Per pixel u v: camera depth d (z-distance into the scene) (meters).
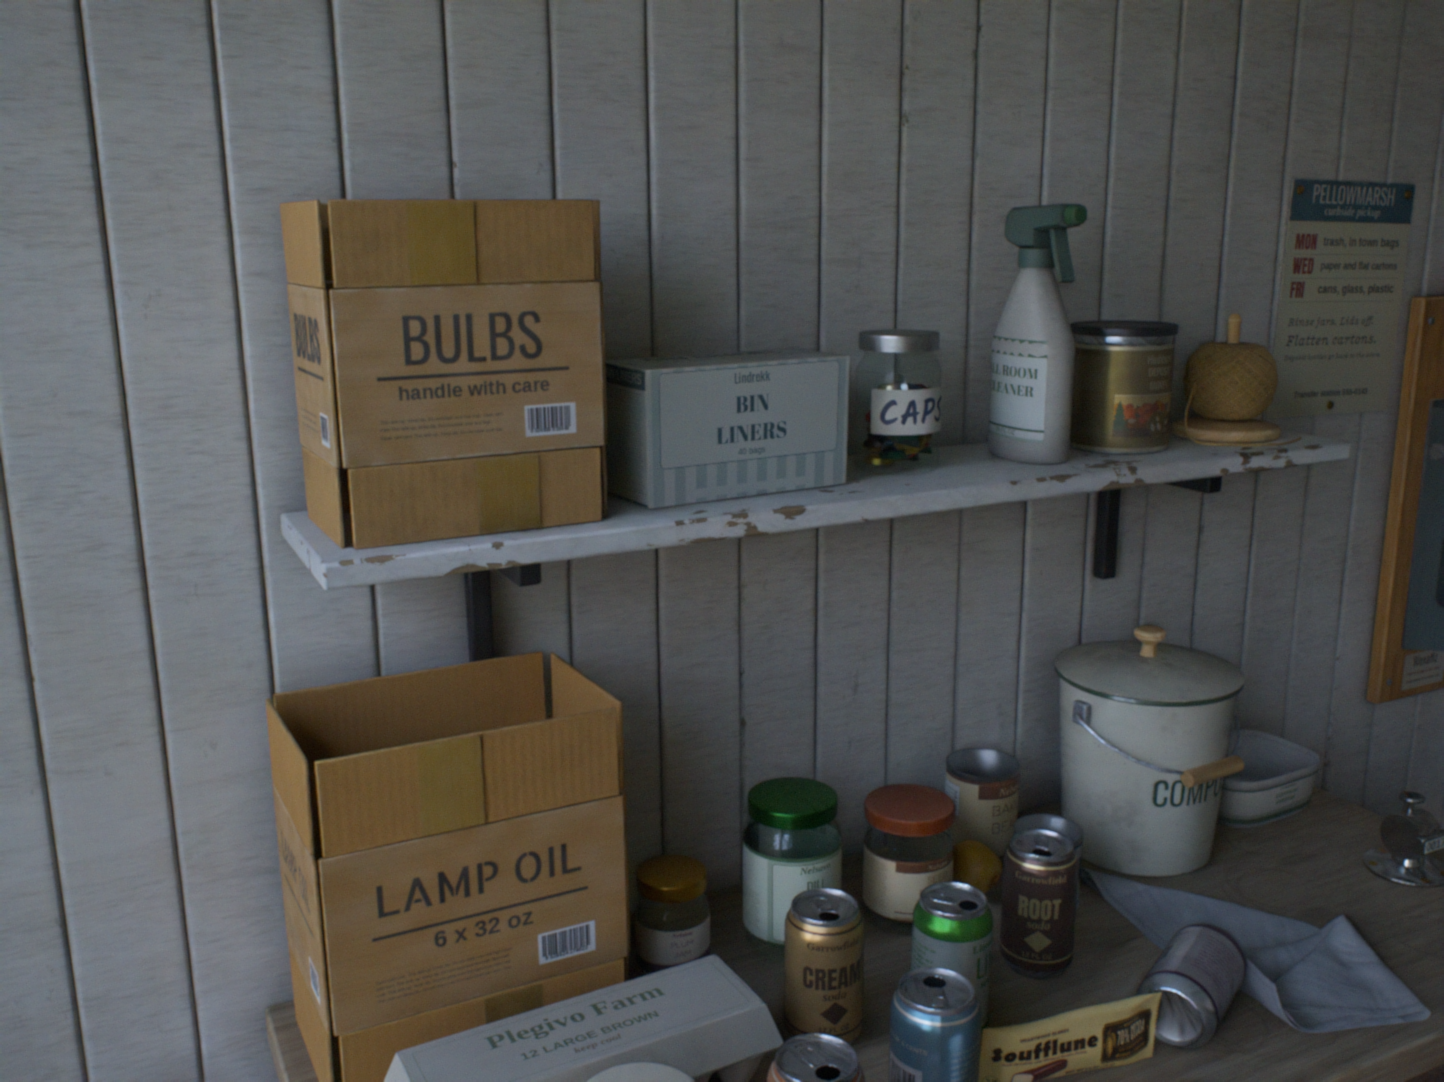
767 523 1.052
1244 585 1.604
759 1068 1.050
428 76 1.047
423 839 0.972
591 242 0.966
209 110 0.981
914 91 1.251
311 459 0.993
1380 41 1.519
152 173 0.972
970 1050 0.930
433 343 0.928
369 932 0.968
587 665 1.219
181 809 1.077
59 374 0.971
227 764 1.087
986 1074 1.012
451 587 1.144
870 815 1.239
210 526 1.042
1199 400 1.364
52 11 0.923
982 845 1.326
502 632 1.173
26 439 0.970
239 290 1.018
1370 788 1.804
